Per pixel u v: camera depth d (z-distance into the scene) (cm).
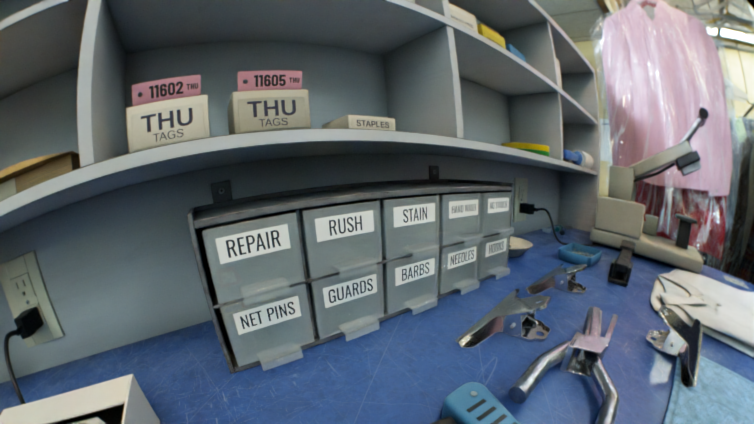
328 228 23.9
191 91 16.6
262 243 21.3
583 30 152.7
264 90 19.4
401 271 29.8
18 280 17.5
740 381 9.1
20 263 17.4
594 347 18.1
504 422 14.1
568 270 33.6
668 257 38.4
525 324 27.5
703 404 10.2
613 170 48.3
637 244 45.1
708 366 13.1
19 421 8.9
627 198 47.3
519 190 60.6
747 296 16.9
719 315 17.7
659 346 18.7
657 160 37.6
